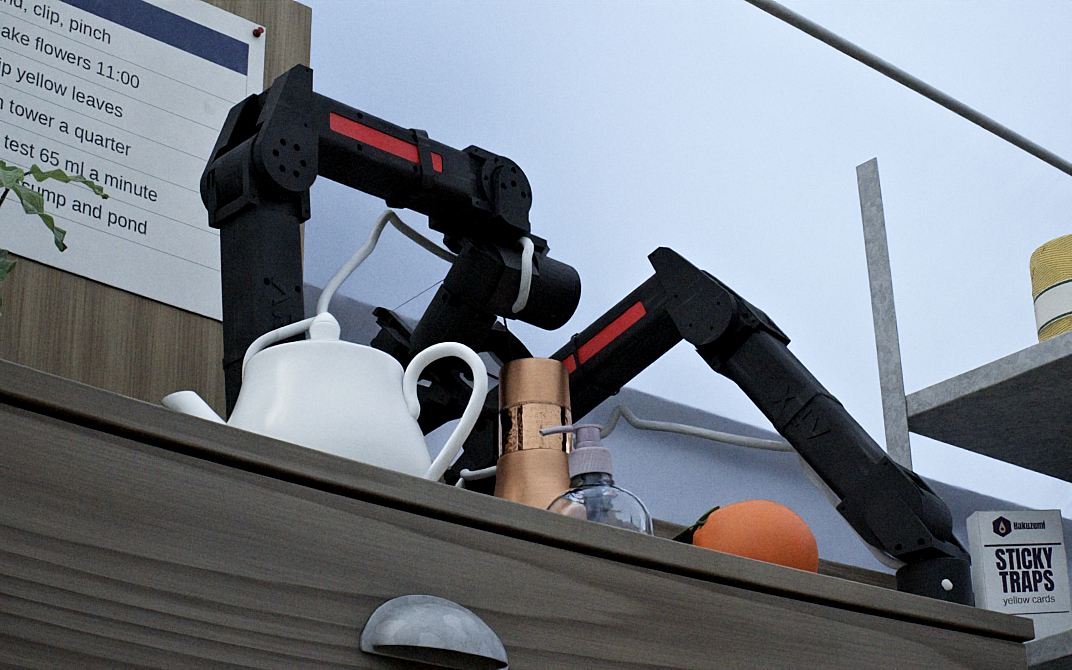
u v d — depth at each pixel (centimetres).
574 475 143.2
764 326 166.7
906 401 237.1
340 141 157.3
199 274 178.4
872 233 250.2
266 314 144.5
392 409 120.6
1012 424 240.5
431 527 106.3
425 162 163.3
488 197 166.9
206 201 153.0
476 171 168.1
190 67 187.7
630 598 115.0
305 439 116.4
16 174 121.7
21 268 164.6
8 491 88.2
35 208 128.9
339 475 102.7
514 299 165.8
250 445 99.3
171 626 91.6
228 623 94.1
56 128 173.1
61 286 167.0
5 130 168.9
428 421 167.8
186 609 92.7
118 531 91.8
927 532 147.1
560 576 111.7
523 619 108.3
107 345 168.0
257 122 152.1
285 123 151.4
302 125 152.6
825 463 156.8
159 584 92.2
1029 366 224.6
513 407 162.7
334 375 120.2
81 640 87.6
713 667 117.6
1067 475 260.9
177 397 127.5
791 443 159.8
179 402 127.3
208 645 92.7
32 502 88.9
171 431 96.1
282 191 149.1
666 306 170.7
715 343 166.8
